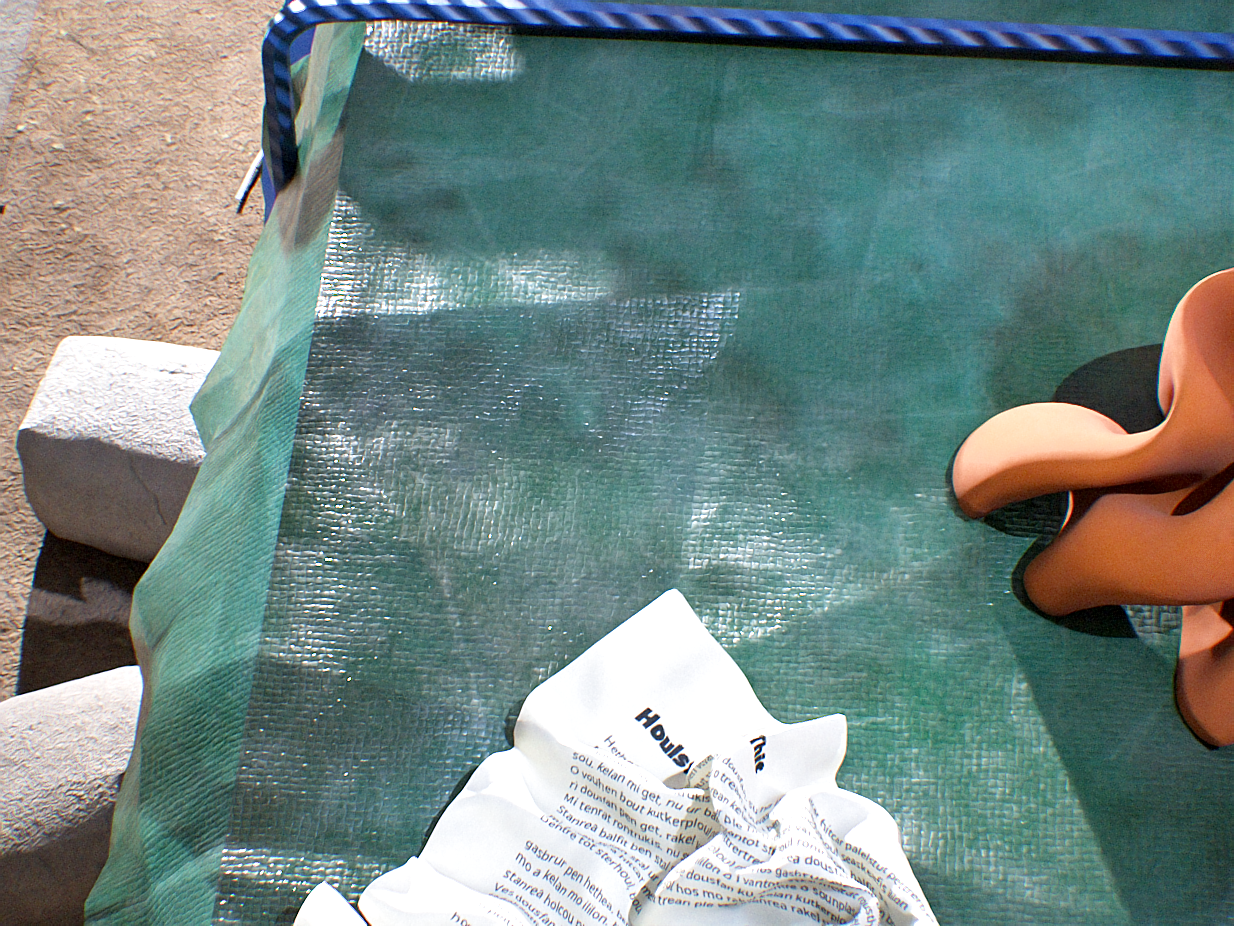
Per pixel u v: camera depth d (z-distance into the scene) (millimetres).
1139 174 917
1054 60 947
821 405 863
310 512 841
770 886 734
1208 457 800
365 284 892
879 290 890
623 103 936
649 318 884
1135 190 914
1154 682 805
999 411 862
